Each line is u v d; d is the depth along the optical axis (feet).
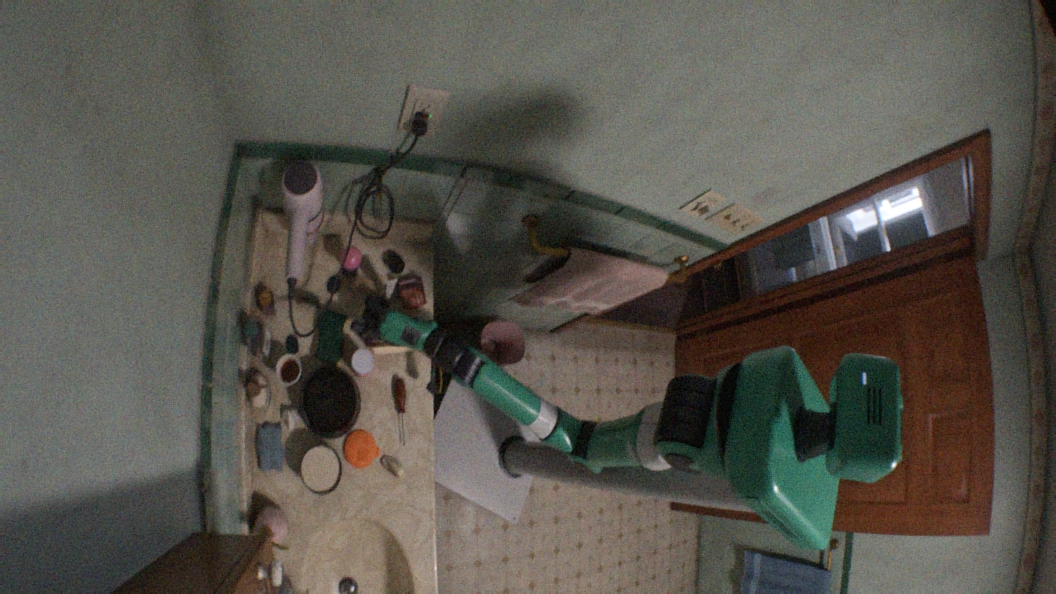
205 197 1.605
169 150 1.103
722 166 2.291
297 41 1.357
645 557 7.400
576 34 1.454
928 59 0.716
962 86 0.646
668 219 3.097
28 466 0.438
